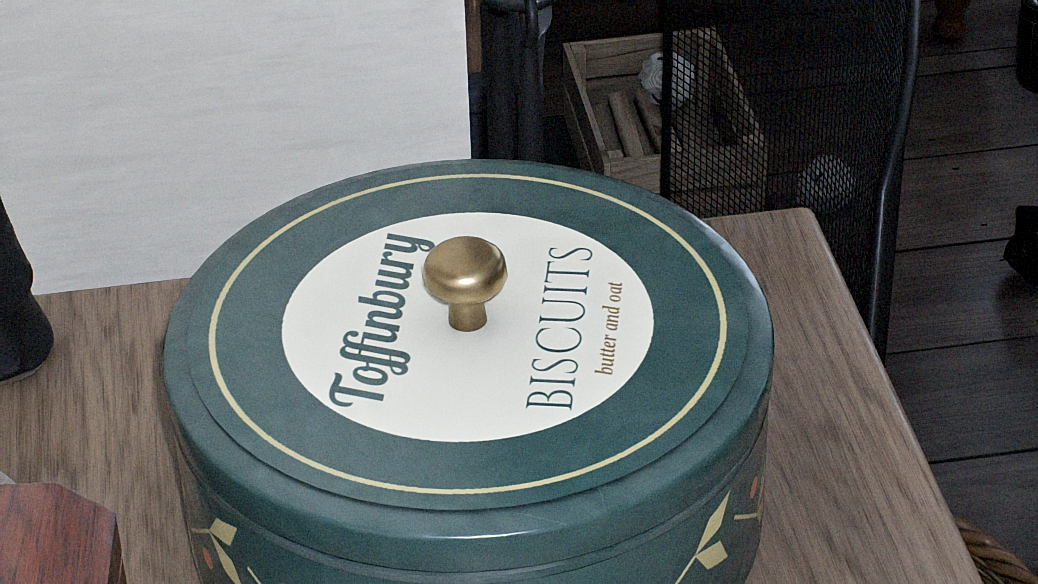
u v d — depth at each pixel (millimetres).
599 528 649
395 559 648
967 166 2463
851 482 769
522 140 1072
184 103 890
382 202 763
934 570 735
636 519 655
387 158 920
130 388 816
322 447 667
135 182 908
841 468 774
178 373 699
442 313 716
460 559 645
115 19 864
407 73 898
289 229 753
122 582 620
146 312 851
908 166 2466
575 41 2684
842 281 857
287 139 907
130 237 923
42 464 785
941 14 2640
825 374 813
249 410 681
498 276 694
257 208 924
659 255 737
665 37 2103
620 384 686
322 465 661
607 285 725
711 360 694
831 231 1936
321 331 710
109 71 877
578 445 665
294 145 909
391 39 888
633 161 2293
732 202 2342
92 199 909
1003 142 2498
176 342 711
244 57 882
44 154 894
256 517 665
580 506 648
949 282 2305
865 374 813
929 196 2421
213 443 673
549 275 730
